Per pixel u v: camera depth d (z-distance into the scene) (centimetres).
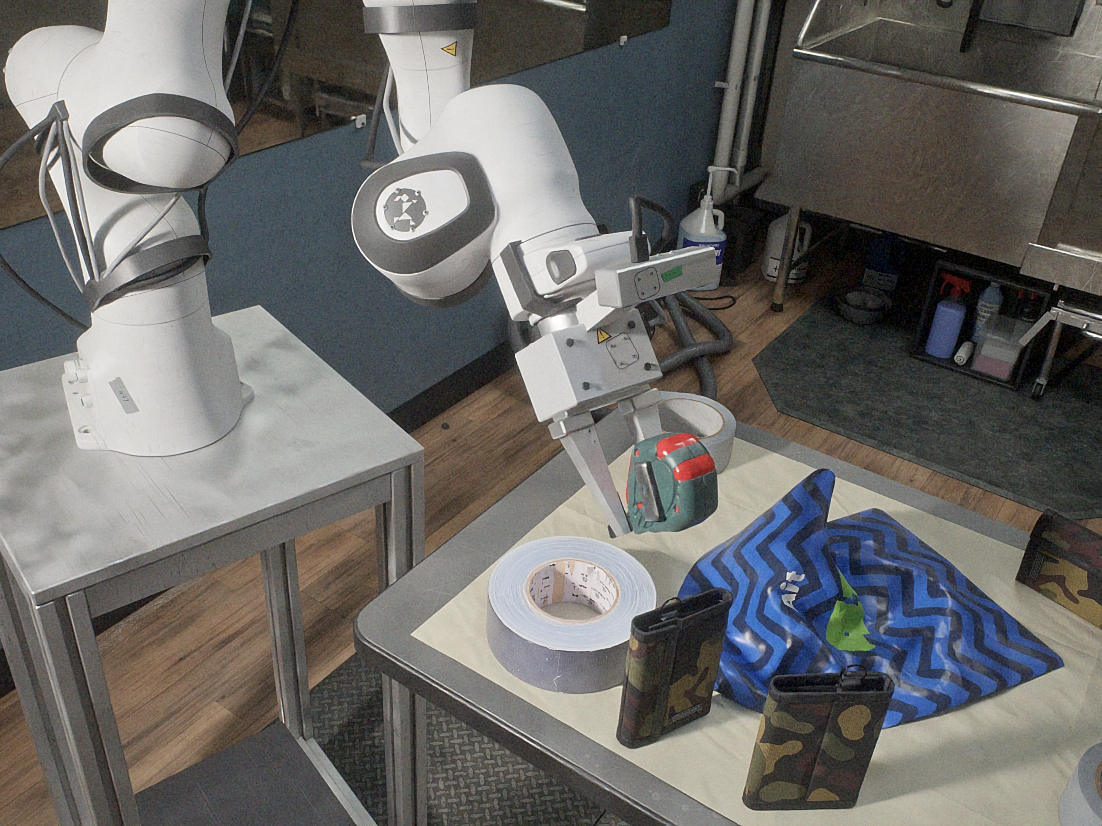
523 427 281.9
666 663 78.2
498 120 78.0
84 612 90.9
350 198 226.4
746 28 346.2
